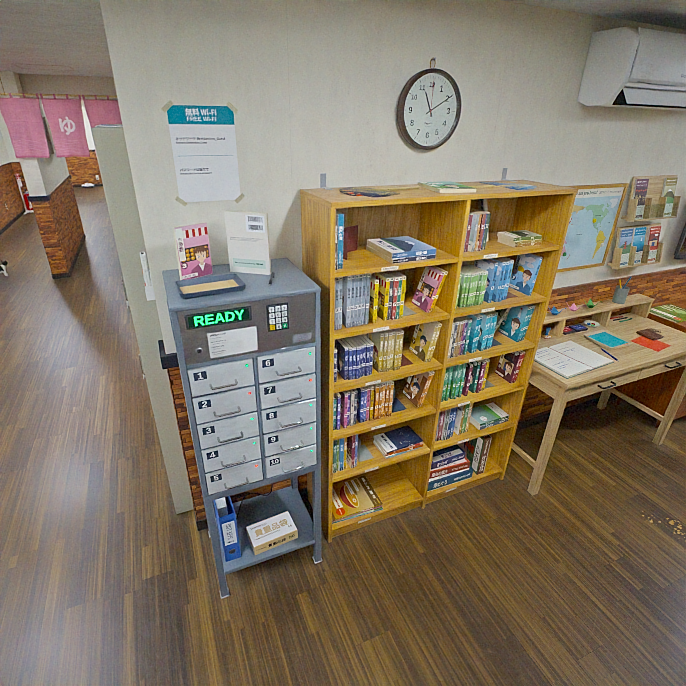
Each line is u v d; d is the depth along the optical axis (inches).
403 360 74.92
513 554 80.42
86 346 150.59
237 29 52.43
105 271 223.65
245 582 74.81
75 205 269.77
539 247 71.40
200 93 53.76
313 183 64.28
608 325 103.06
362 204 54.99
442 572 77.03
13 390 125.81
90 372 135.36
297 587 74.17
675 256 104.90
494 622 69.35
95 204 393.44
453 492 93.03
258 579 75.35
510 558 79.67
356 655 64.78
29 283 206.21
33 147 186.79
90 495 91.42
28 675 61.56
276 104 57.72
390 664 63.75
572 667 63.62
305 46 56.12
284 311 53.91
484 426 88.09
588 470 100.23
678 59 71.00
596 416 118.84
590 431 112.99
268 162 60.48
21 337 155.94
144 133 53.23
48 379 131.38
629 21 73.91
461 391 81.19
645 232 98.20
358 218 68.41
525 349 83.83
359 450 78.17
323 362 66.51
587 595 73.50
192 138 55.44
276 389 58.51
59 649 64.72
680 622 69.54
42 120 183.72
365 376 70.19
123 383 130.08
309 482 87.81
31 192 194.22
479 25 63.95
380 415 75.27
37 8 72.06
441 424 83.03
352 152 64.61
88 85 193.71
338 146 63.40
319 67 57.85
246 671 62.64
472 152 72.72
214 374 53.82
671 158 92.79
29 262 235.70
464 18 62.64
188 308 48.81
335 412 71.04
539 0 63.15
